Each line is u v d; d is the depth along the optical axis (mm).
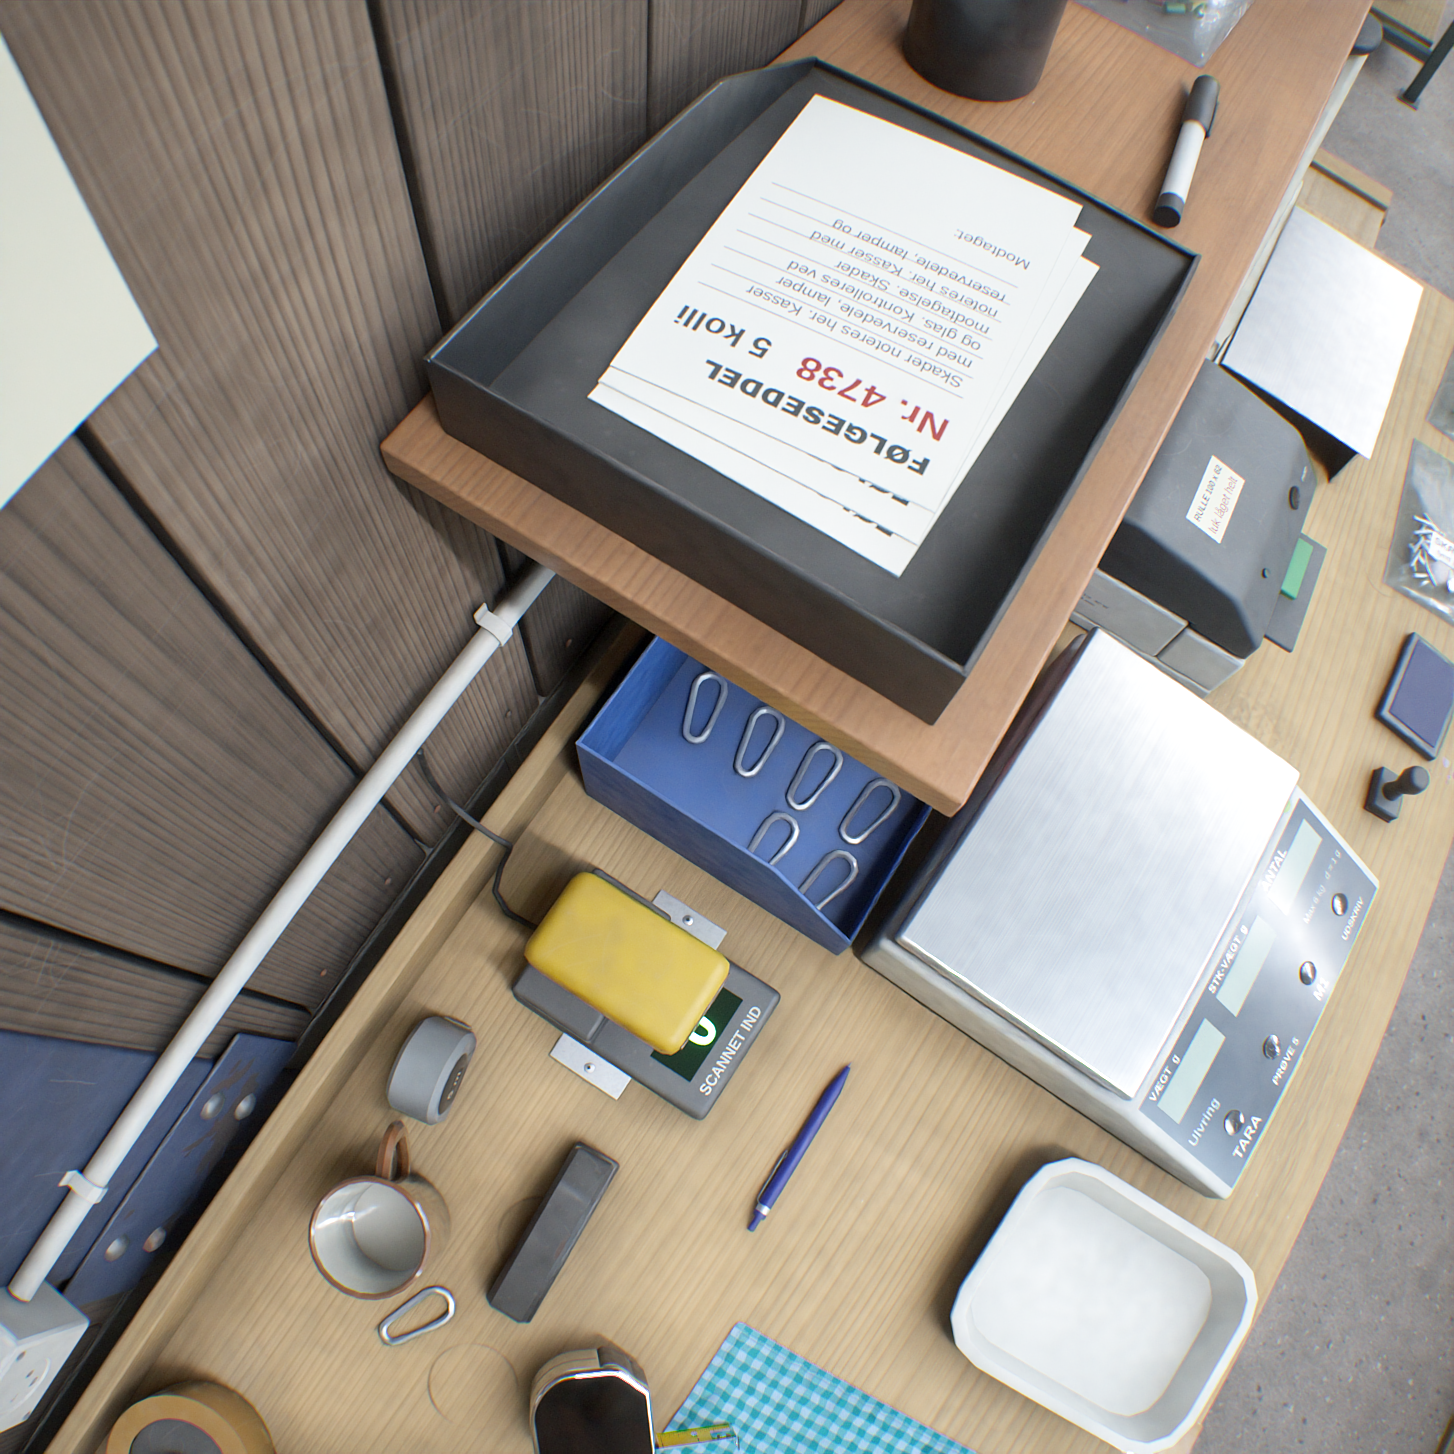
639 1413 644
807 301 453
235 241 294
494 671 718
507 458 415
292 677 480
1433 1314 1548
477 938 794
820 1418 693
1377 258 1014
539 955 617
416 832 759
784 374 439
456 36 319
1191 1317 727
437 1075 698
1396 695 904
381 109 314
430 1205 674
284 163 292
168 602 367
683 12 431
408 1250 708
